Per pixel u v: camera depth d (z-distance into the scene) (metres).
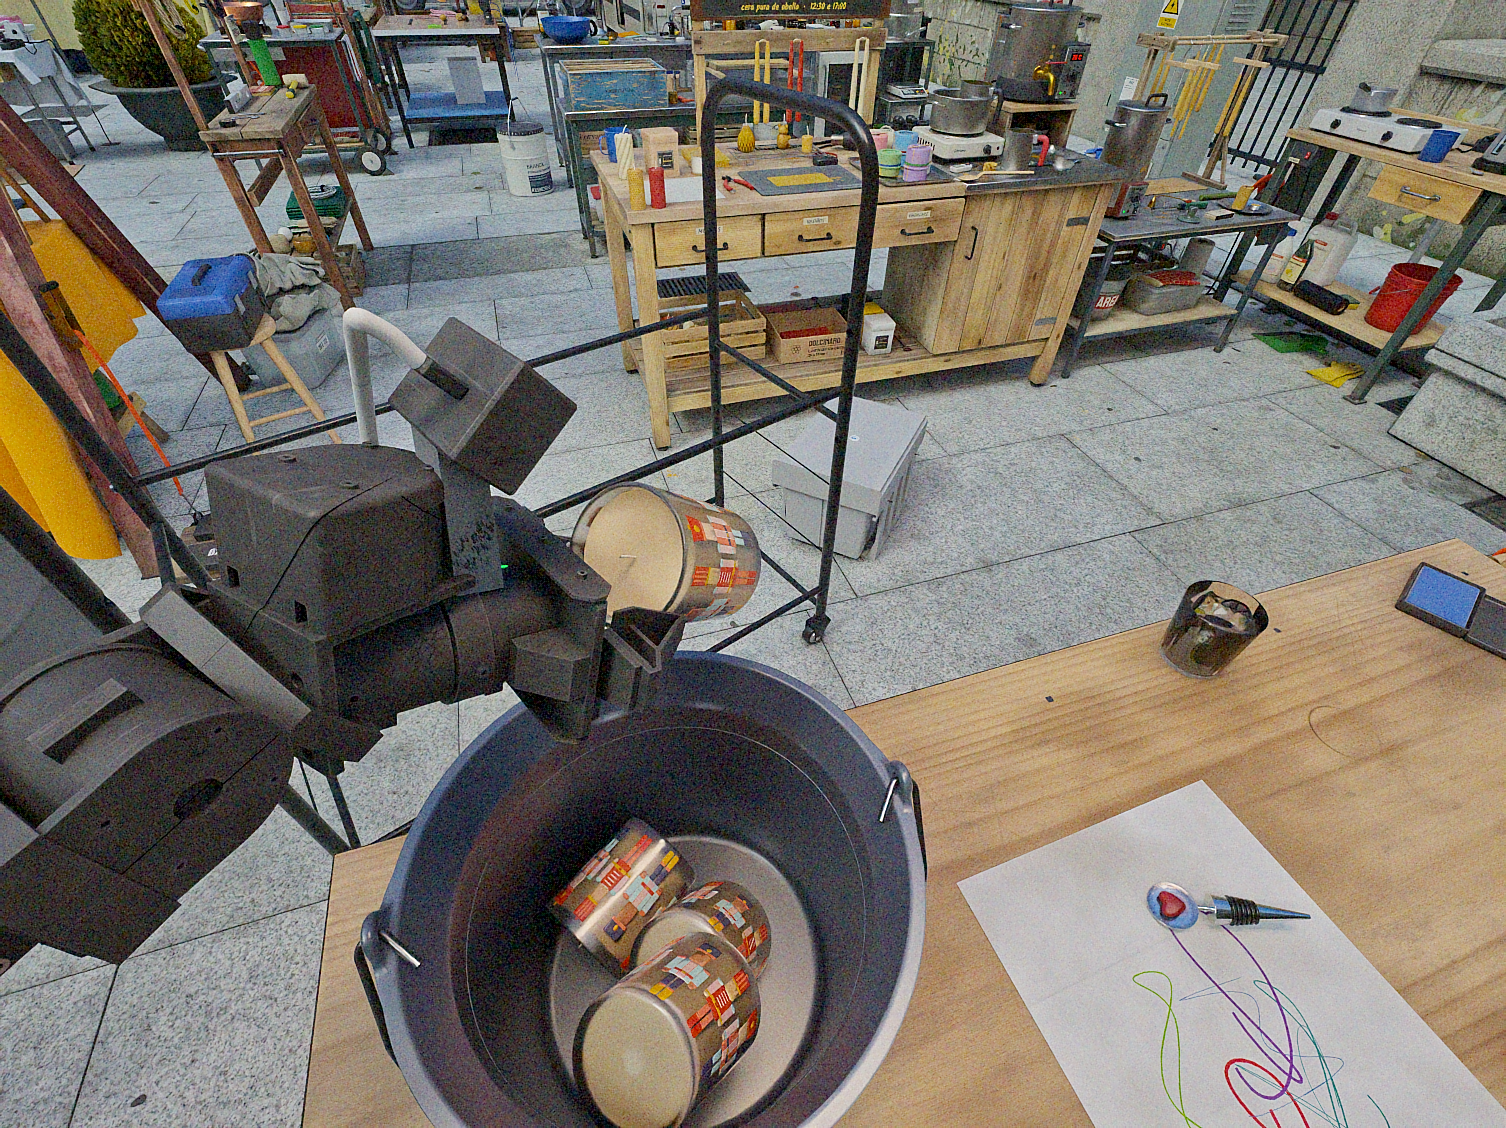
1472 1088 0.511
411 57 9.432
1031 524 2.309
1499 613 0.866
